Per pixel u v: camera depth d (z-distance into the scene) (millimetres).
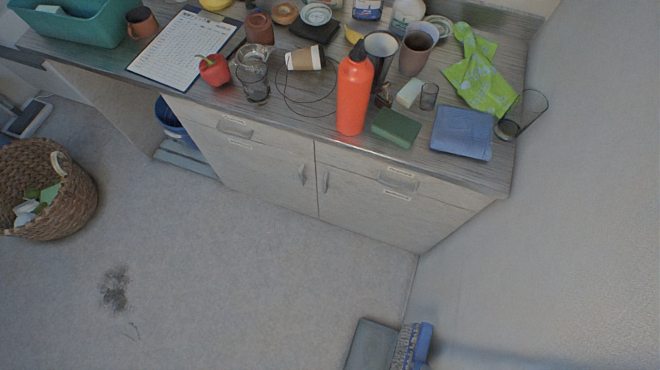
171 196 1662
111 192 1675
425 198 940
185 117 1035
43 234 1395
